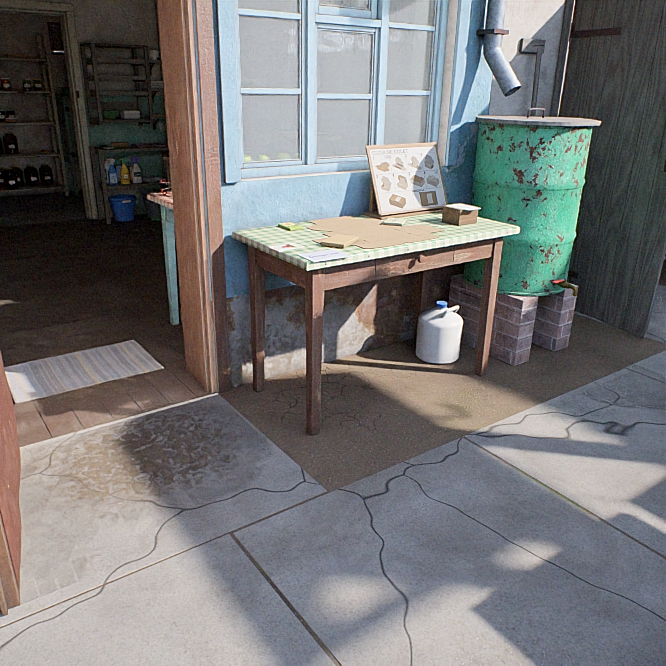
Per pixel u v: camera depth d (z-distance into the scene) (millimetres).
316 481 2232
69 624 1623
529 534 1986
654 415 2728
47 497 2115
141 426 2561
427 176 3054
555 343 3358
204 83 2349
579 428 2612
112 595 1718
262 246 2418
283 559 1862
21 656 1530
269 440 2481
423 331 3160
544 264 3058
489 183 3021
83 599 1702
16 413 2644
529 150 2858
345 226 2718
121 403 2744
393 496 2157
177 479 2226
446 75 3091
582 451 2447
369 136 2991
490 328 2986
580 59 3633
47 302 3960
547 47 3609
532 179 2900
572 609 1702
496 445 2477
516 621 1661
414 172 3009
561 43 3646
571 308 3331
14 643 1565
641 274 3474
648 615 1687
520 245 3024
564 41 3653
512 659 1550
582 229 3808
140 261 4894
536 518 2061
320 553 1888
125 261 4886
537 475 2290
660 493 2200
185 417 2637
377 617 1665
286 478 2245
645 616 1684
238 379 2905
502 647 1583
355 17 2748
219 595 1726
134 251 5176
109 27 5855
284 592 1741
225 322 2744
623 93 3409
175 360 3176
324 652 1559
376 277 2459
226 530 1978
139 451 2389
